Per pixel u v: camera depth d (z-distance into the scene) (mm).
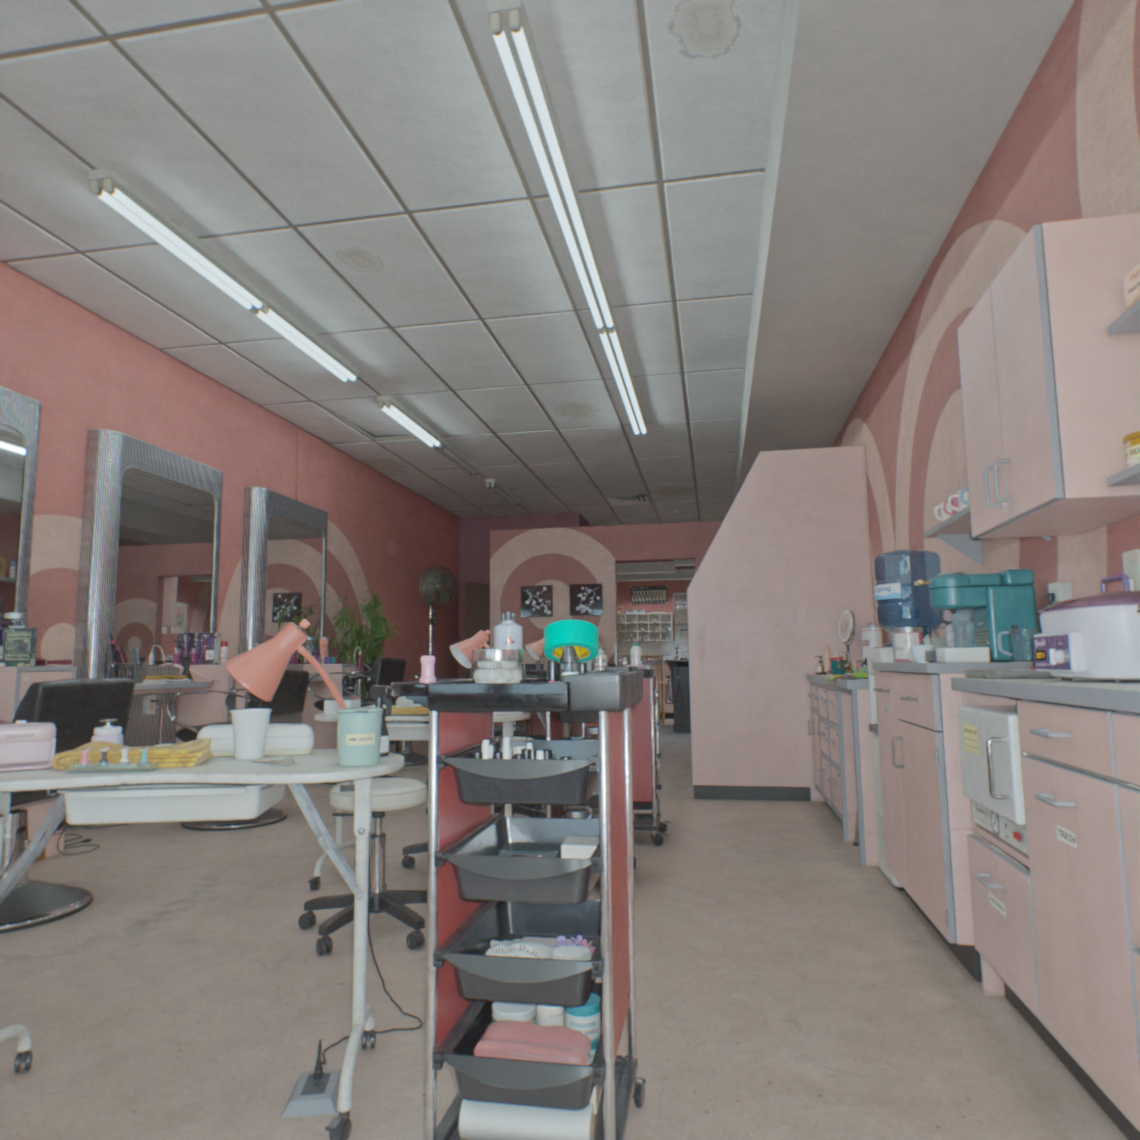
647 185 3622
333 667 6850
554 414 6942
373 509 8803
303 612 6971
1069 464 1729
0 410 4039
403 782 2769
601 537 9034
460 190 3629
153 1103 1658
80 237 3992
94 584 4679
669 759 7351
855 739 3566
